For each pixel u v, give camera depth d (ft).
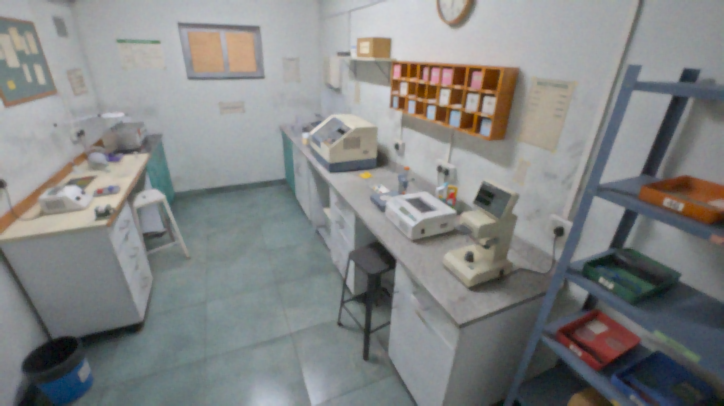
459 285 4.519
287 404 5.711
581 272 3.365
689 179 2.986
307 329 7.315
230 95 12.800
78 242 5.817
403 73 7.335
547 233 4.782
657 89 2.403
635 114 3.491
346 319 7.627
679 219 2.417
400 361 5.876
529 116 4.754
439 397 4.727
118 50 10.761
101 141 10.654
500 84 4.747
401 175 6.688
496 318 4.245
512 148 5.142
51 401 5.485
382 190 7.605
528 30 4.537
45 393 5.311
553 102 4.367
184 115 12.421
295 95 13.843
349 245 7.631
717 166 2.925
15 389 5.171
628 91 2.577
